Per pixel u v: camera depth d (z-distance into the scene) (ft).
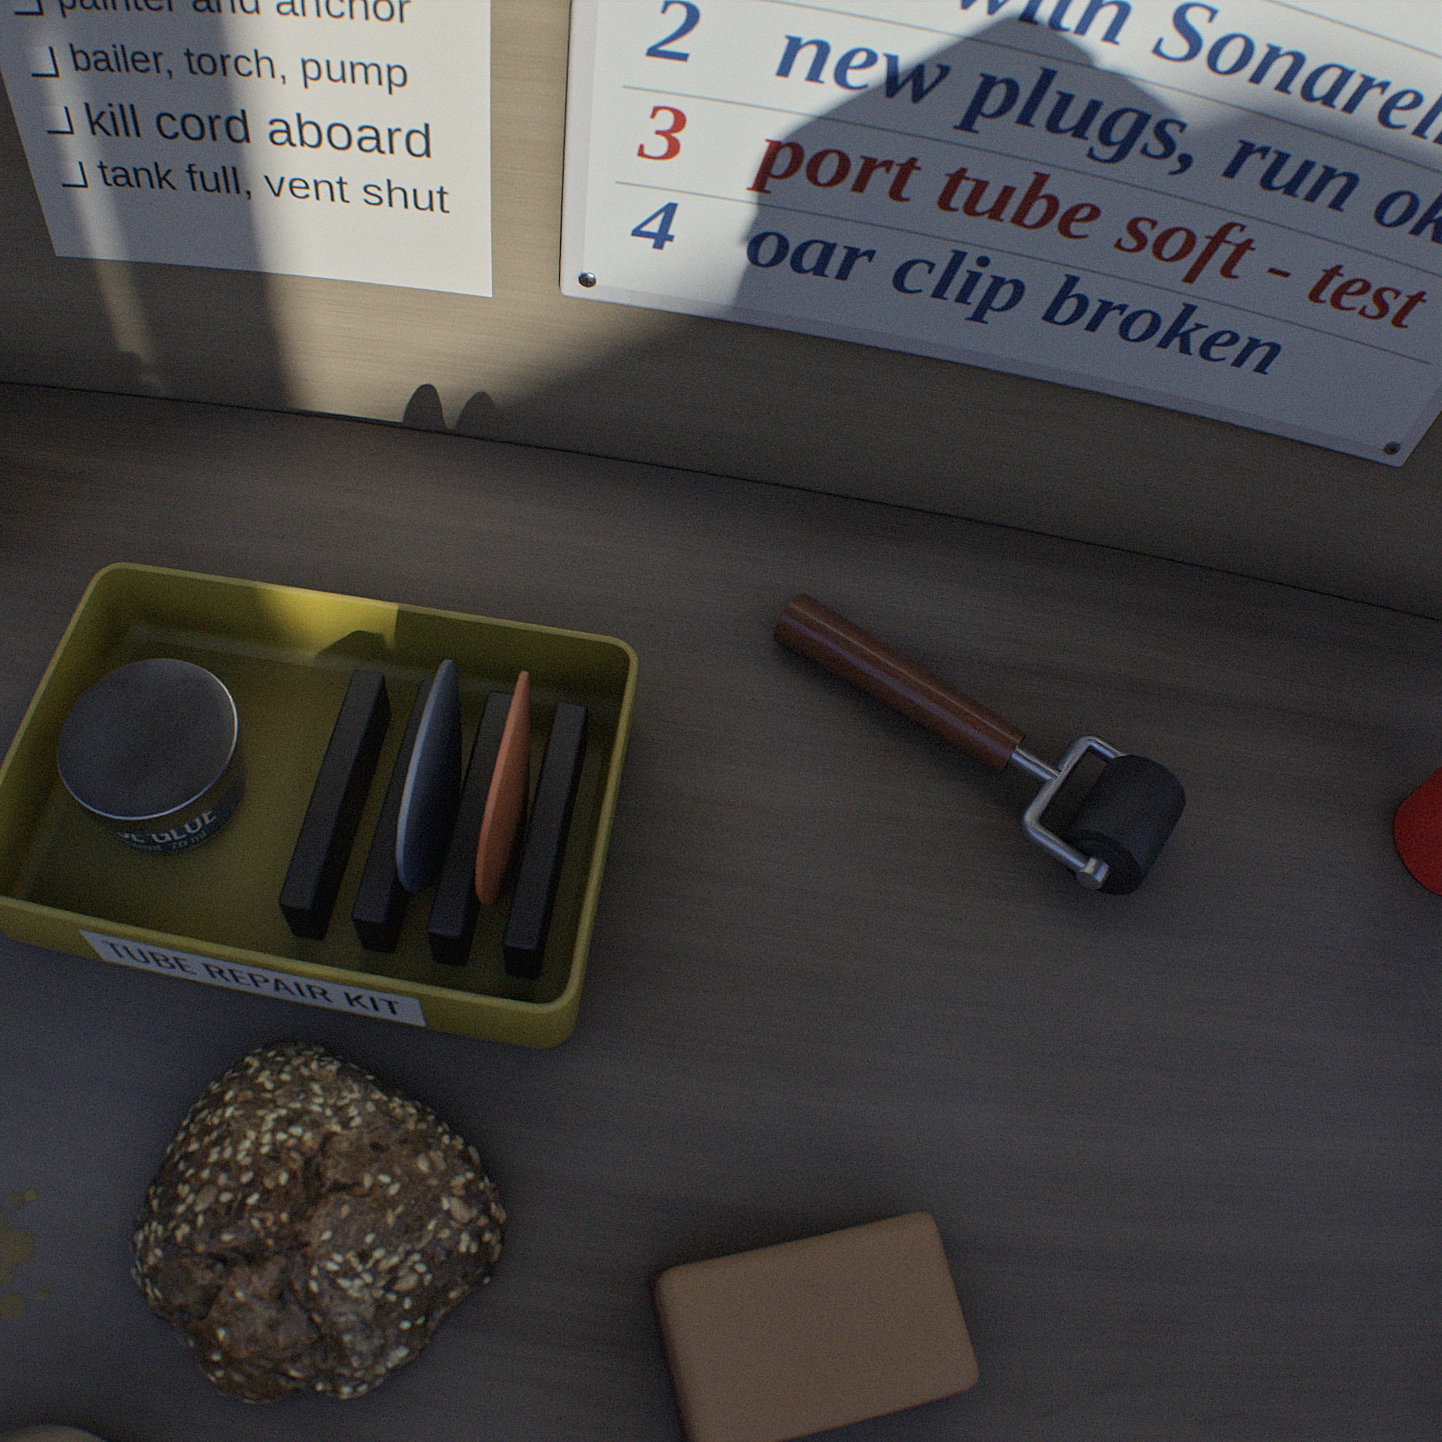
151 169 1.464
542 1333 1.178
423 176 1.458
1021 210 1.380
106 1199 1.185
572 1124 1.306
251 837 1.430
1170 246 1.386
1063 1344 1.223
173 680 1.388
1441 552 1.780
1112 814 1.470
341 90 1.355
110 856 1.391
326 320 1.682
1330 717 1.752
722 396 1.735
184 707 1.370
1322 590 1.901
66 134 1.416
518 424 1.827
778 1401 1.069
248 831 1.434
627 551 1.758
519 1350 1.165
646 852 1.500
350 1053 1.317
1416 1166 1.370
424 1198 1.154
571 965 1.389
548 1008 1.226
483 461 1.824
